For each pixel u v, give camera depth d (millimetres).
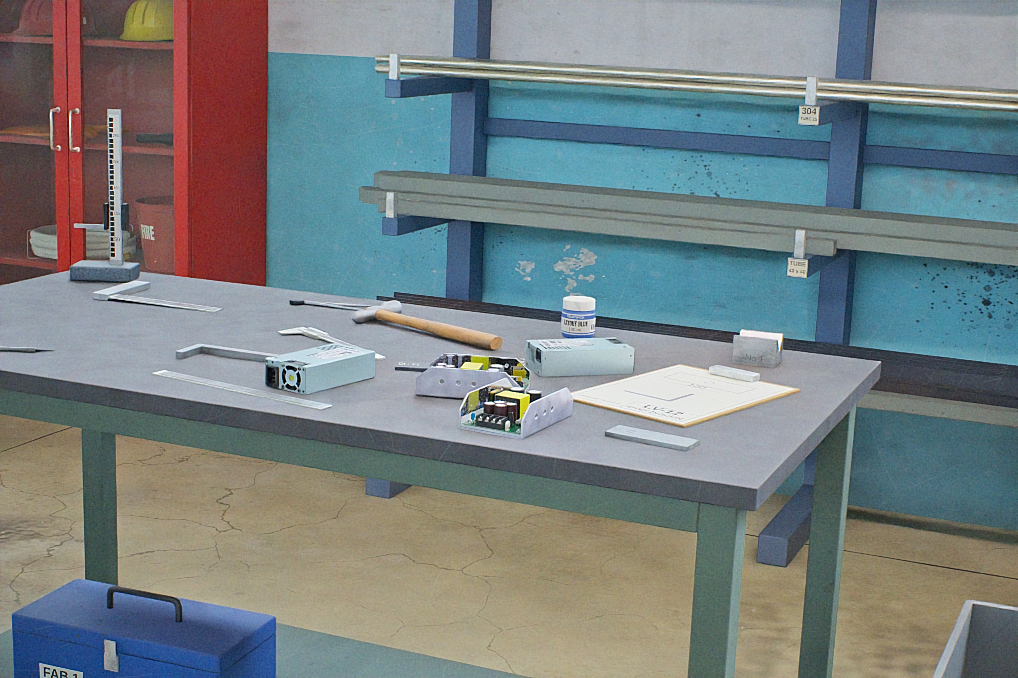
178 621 2763
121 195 3075
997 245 4075
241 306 2900
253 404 2226
